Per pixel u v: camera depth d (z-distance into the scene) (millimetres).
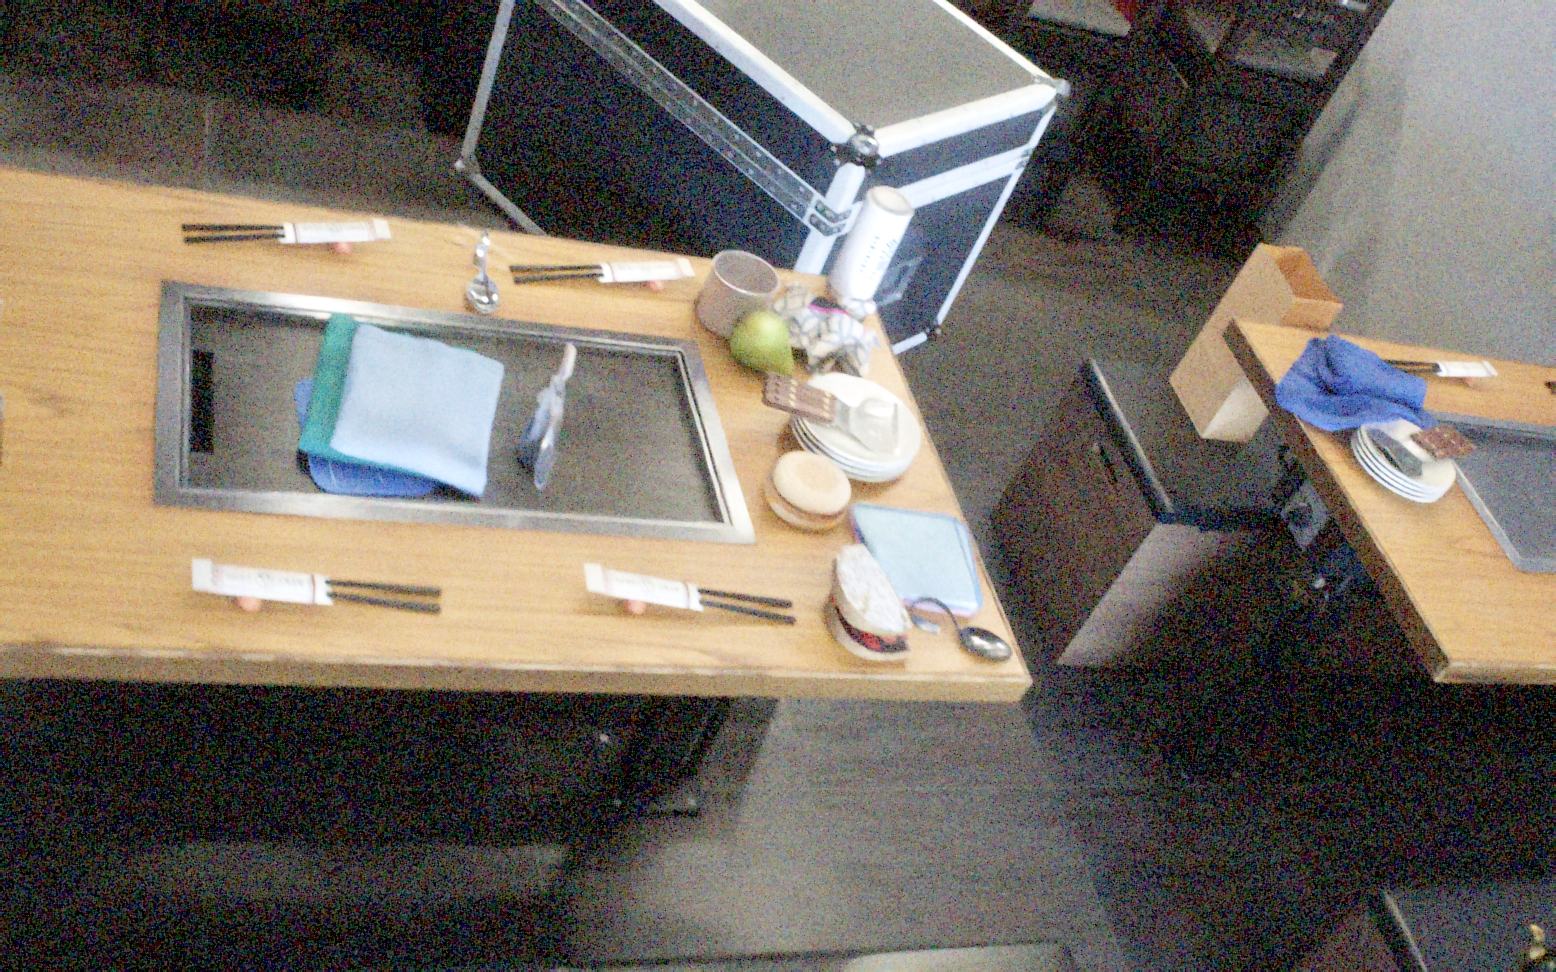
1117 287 3971
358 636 1531
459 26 3288
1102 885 2575
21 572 1446
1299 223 4202
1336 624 2606
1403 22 3898
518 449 1800
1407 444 2418
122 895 1996
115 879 2008
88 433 1590
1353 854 2827
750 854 2381
